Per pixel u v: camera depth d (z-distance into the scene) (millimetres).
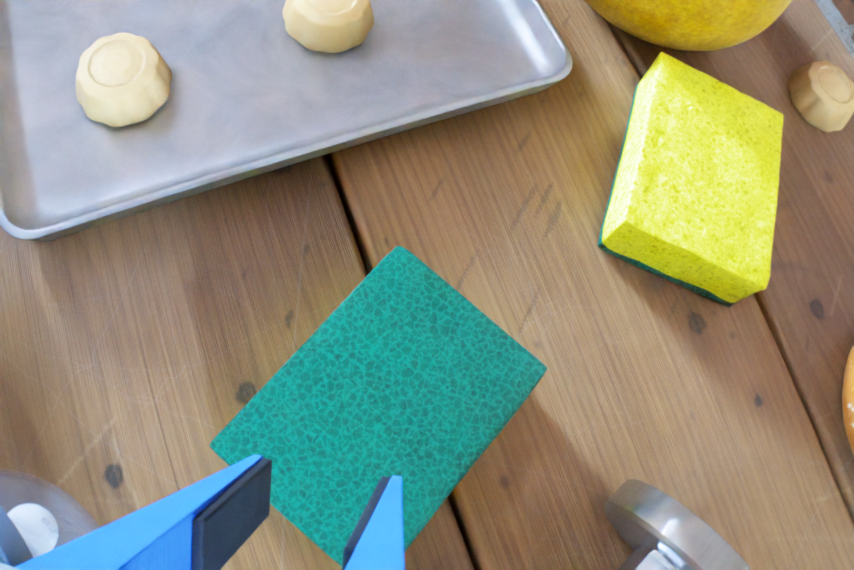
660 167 220
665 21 234
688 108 232
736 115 235
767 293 233
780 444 209
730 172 223
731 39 240
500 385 183
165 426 188
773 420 212
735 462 205
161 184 214
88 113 217
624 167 232
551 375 210
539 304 219
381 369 180
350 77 241
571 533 190
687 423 208
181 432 188
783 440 210
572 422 204
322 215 222
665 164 221
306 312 208
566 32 270
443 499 169
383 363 181
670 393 212
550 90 256
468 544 193
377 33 251
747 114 236
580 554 187
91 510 175
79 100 219
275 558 177
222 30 243
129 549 76
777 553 193
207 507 96
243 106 231
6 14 234
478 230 227
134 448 184
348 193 228
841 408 217
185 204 218
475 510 190
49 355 191
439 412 178
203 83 233
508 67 253
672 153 222
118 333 197
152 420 188
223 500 99
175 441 187
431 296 191
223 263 211
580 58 265
